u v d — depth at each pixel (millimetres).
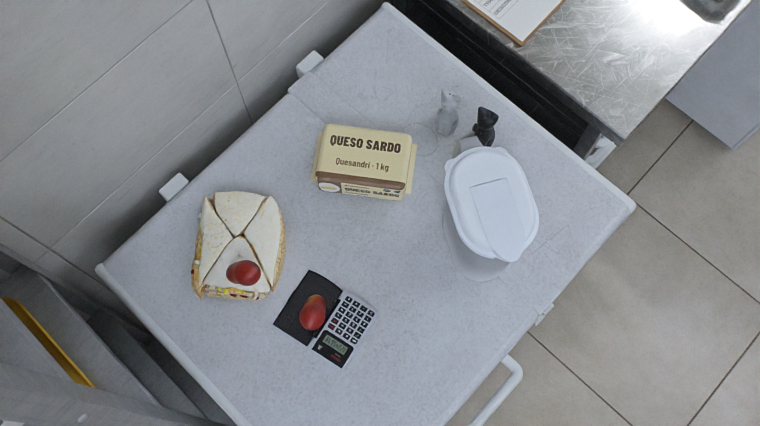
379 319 1239
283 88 1562
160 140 1326
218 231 1245
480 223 1065
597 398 2014
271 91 1529
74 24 967
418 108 1369
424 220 1296
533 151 1337
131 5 1026
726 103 2094
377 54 1409
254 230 1243
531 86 1453
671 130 2277
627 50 1370
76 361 1173
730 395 2011
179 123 1336
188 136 1393
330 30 1546
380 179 1252
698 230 2169
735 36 1893
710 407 2002
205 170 1337
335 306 1241
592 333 2073
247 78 1415
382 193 1272
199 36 1200
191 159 1464
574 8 1402
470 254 1118
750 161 2239
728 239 2158
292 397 1199
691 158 2245
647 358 2048
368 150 1270
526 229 1061
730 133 2172
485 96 1376
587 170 1323
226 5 1199
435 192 1313
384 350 1222
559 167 1326
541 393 2020
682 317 2084
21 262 1161
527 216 1067
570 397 2015
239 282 1175
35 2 892
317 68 1403
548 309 1835
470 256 1127
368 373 1210
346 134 1281
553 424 1993
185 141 1397
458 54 1582
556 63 1363
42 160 1107
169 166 1415
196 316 1245
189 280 1266
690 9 1397
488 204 1074
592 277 2126
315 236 1289
